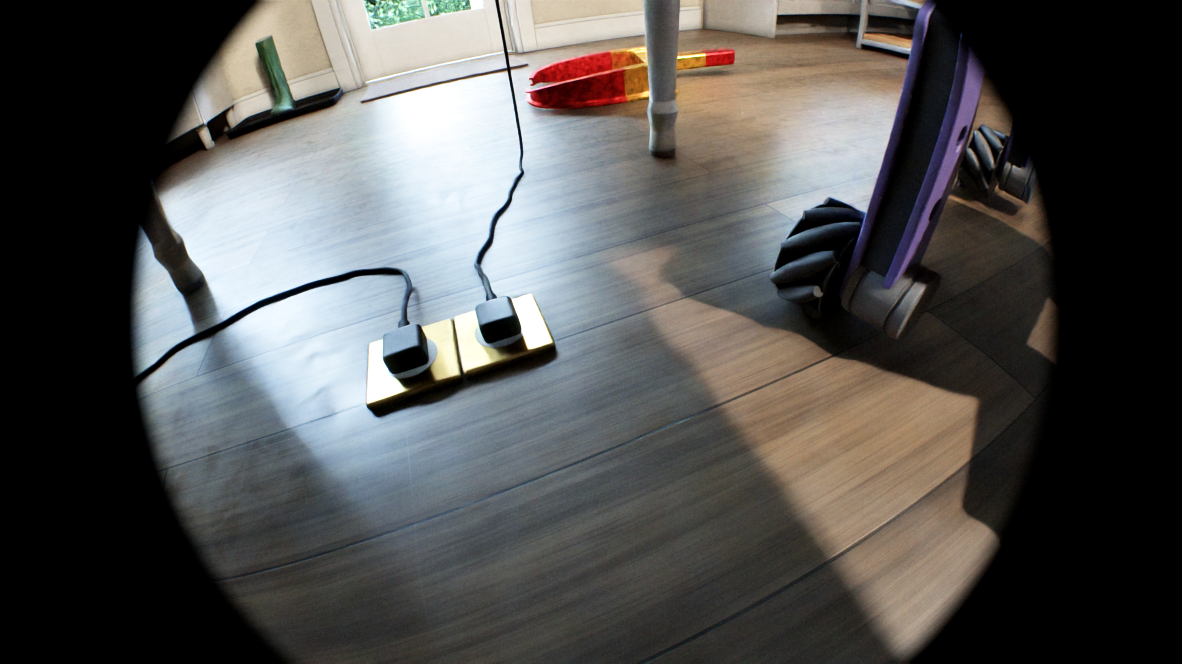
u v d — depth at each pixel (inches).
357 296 18.28
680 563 8.94
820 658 7.11
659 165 26.29
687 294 16.13
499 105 43.90
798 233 13.24
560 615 8.35
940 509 8.92
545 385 13.30
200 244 25.85
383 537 9.91
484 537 9.78
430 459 11.59
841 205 12.89
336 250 21.99
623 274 17.55
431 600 8.71
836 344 13.40
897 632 7.12
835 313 14.04
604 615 8.28
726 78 44.87
